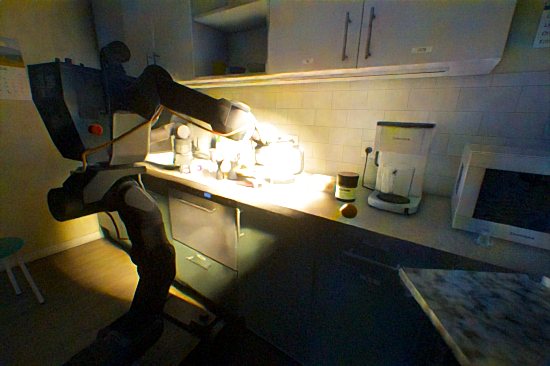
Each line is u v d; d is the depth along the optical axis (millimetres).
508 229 731
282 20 1124
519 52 945
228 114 806
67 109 693
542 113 941
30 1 1786
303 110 1513
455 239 763
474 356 387
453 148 1124
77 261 2080
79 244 2329
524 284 565
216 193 1220
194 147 2088
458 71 969
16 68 1790
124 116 805
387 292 861
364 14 931
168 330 1262
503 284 562
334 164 1474
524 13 916
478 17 756
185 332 1254
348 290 951
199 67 1557
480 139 1063
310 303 1078
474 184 754
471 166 751
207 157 1992
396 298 847
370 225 841
